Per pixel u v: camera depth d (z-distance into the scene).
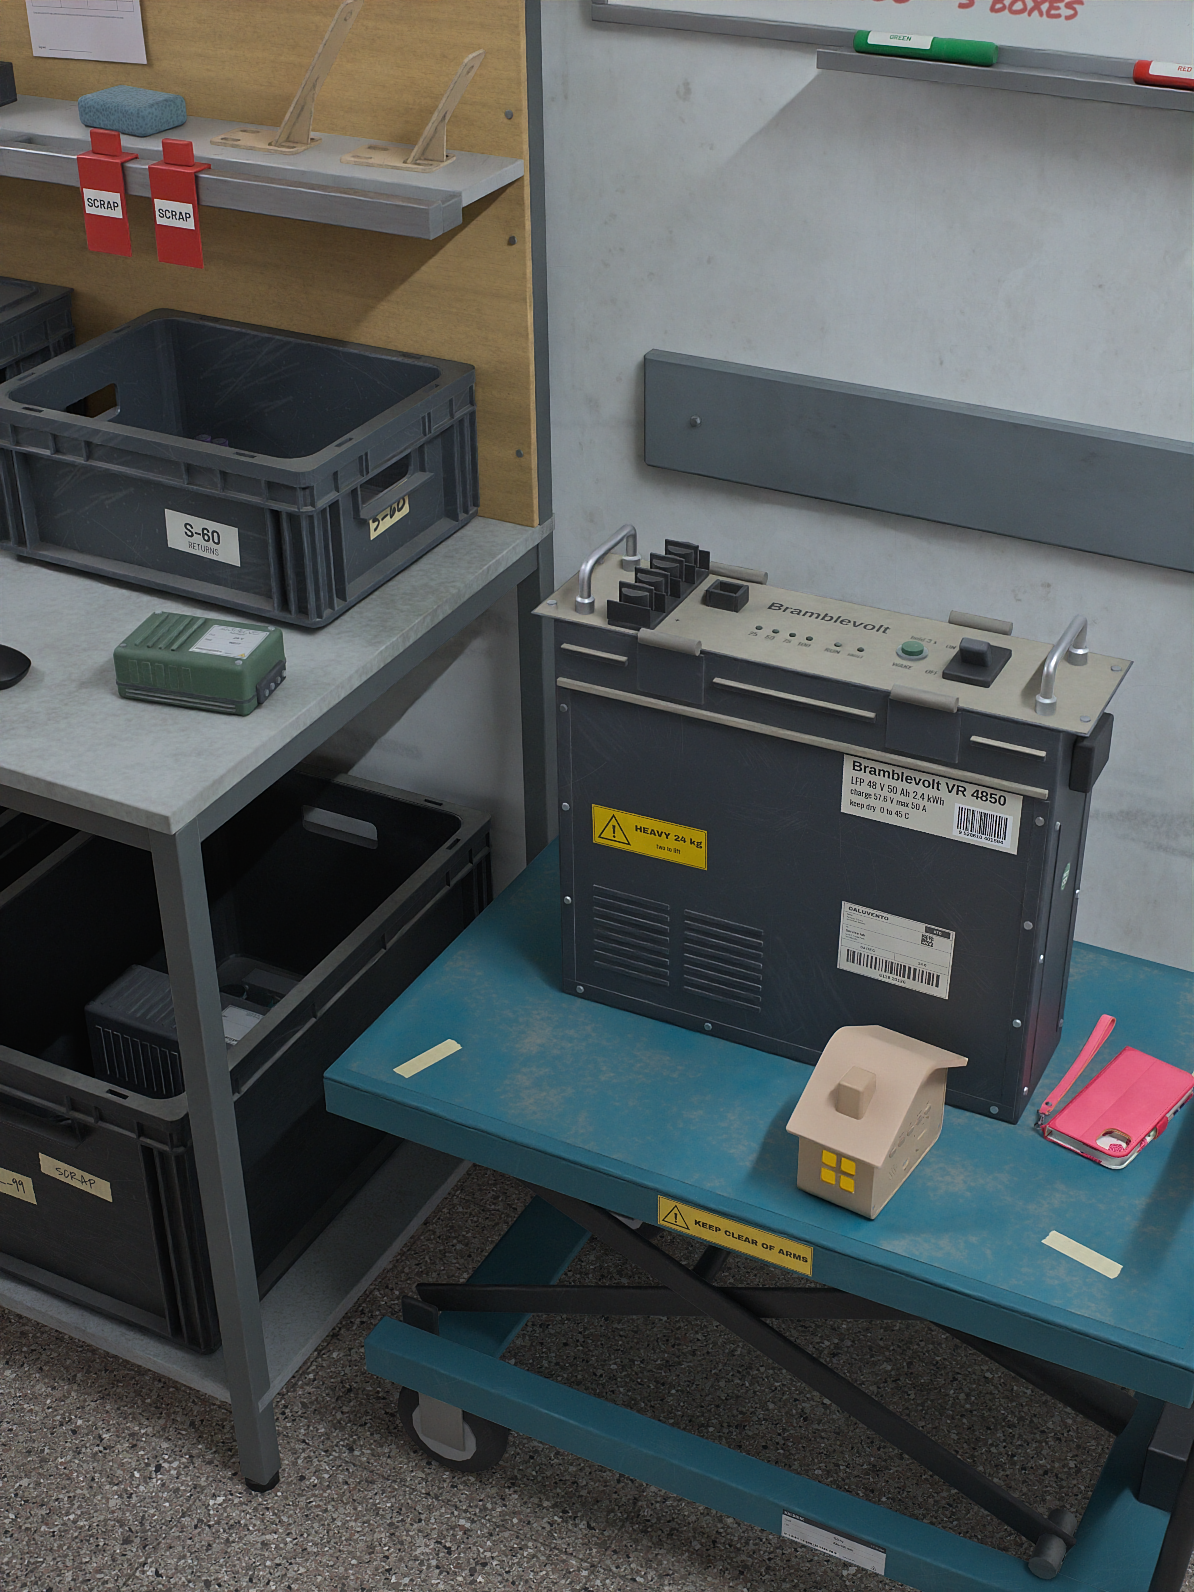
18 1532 2.187
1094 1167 1.845
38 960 2.414
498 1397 2.098
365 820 2.554
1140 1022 2.013
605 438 2.238
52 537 2.176
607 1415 2.070
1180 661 2.055
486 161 2.047
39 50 2.253
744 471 2.156
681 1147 1.874
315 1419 2.312
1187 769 2.106
